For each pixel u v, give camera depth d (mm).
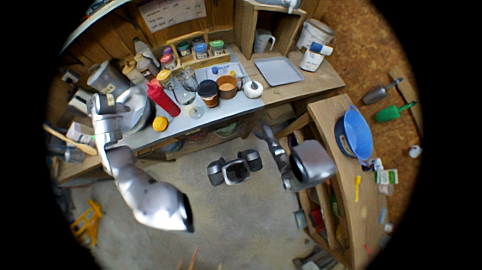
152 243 830
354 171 417
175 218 106
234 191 1106
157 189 123
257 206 1053
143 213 93
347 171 419
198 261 802
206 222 984
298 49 603
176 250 834
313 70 518
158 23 342
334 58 576
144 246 796
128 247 745
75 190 863
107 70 316
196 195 1079
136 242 798
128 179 129
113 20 210
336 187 479
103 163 133
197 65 499
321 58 440
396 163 293
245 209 1043
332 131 490
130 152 186
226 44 602
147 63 375
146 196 111
